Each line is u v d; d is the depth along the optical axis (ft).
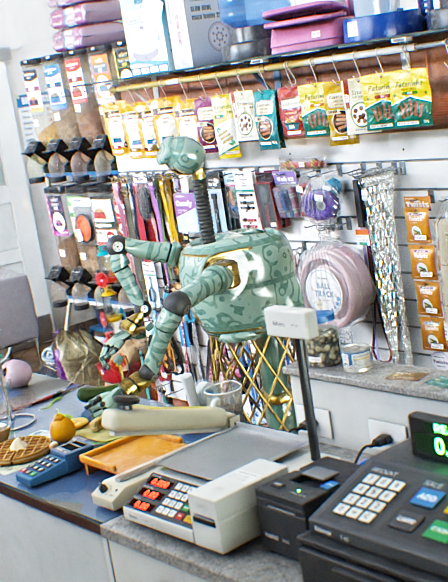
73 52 18.702
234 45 13.192
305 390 7.547
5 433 10.058
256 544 7.156
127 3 14.824
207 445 8.135
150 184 15.814
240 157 14.584
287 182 13.669
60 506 8.339
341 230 13.485
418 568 5.753
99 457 8.907
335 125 12.338
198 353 16.109
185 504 7.429
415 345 13.017
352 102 12.042
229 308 10.593
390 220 12.522
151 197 15.875
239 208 14.450
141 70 14.949
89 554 8.324
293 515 6.714
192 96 15.245
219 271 10.048
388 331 12.456
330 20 12.219
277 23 12.315
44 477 8.844
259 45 13.076
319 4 12.041
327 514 6.331
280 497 6.768
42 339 27.236
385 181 12.262
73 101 19.133
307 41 12.384
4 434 10.052
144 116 14.992
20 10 26.507
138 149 15.290
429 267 12.164
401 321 12.756
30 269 26.911
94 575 8.346
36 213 27.108
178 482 7.683
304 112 12.625
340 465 7.109
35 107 20.129
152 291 16.329
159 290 16.772
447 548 5.673
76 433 9.993
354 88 12.018
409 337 13.059
